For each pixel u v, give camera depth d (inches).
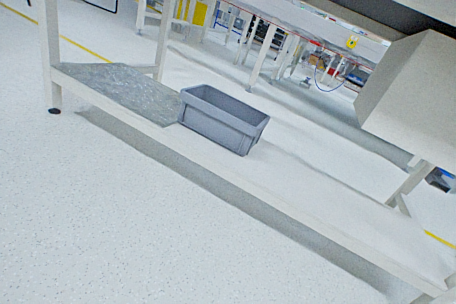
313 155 64.32
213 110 30.13
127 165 33.67
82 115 39.20
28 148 29.40
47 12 29.22
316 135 80.40
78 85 32.21
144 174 33.50
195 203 32.70
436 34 21.66
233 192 37.90
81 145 33.40
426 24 27.16
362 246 27.30
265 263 28.97
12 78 40.13
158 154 38.49
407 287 35.30
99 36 77.77
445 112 23.80
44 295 18.41
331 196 32.93
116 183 30.24
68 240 22.39
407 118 25.13
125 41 84.68
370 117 26.29
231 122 30.06
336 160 68.00
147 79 42.19
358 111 33.47
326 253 34.60
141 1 92.76
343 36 74.21
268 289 26.25
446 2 16.90
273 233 33.77
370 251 27.21
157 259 24.20
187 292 22.69
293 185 31.40
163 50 51.27
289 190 29.99
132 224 26.35
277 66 115.28
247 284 25.77
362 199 35.90
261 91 102.11
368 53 73.81
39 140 31.16
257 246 30.68
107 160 32.96
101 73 36.89
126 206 27.98
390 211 36.22
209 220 31.16
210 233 29.48
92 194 27.53
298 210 28.26
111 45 74.92
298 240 34.57
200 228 29.52
